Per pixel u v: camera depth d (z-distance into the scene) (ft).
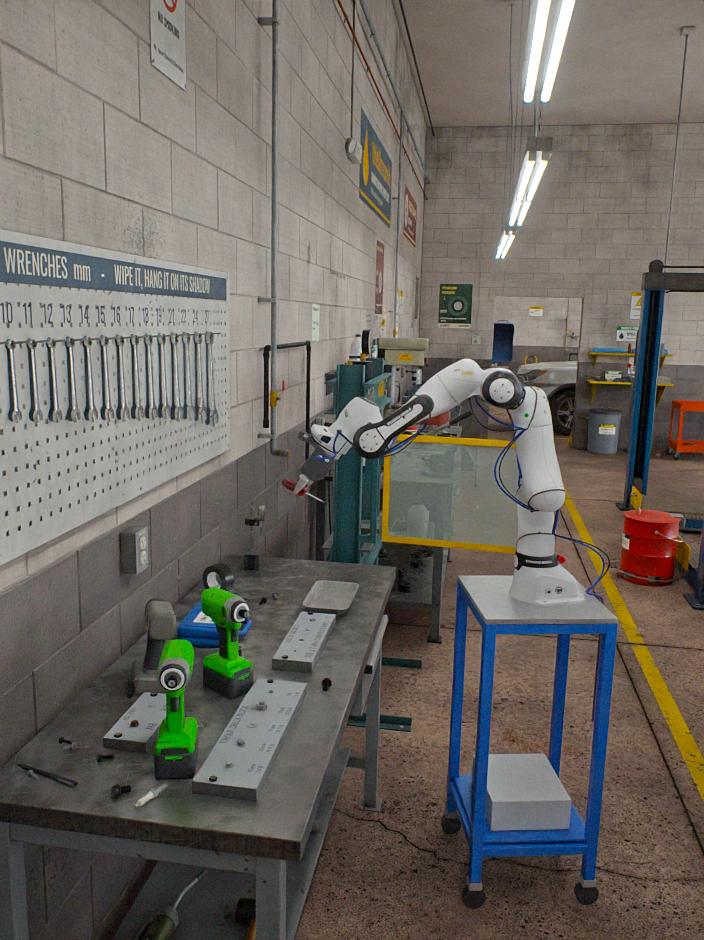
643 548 17.523
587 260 35.332
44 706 5.476
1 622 4.912
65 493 5.462
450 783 8.771
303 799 4.613
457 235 36.073
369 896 7.958
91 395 5.668
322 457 7.600
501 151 35.120
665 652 14.056
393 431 7.388
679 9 21.632
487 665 7.328
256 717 5.378
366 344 11.226
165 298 7.010
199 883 7.104
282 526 12.141
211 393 8.200
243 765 4.800
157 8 6.681
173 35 7.042
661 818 9.320
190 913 6.745
